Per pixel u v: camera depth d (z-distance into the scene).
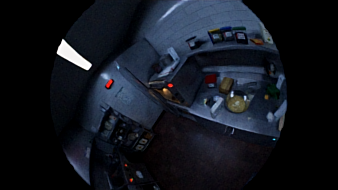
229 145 0.736
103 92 1.191
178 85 0.688
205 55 0.693
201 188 0.366
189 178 0.680
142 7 0.376
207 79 0.792
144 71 1.067
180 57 0.894
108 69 1.188
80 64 0.350
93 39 0.332
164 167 1.120
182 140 1.425
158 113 2.260
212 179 0.435
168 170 1.020
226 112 0.527
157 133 2.001
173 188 0.579
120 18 0.402
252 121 0.278
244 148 0.469
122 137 1.311
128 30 0.868
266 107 0.185
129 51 0.846
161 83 0.793
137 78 1.015
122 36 0.925
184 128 1.609
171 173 0.932
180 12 0.373
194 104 0.846
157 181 0.794
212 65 0.780
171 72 0.717
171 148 1.427
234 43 0.264
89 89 0.933
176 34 0.674
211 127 0.885
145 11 0.443
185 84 0.755
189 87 0.810
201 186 0.410
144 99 1.901
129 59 0.878
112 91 1.337
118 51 1.236
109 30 0.465
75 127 0.491
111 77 1.273
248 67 0.399
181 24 0.516
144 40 0.944
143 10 0.427
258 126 0.203
